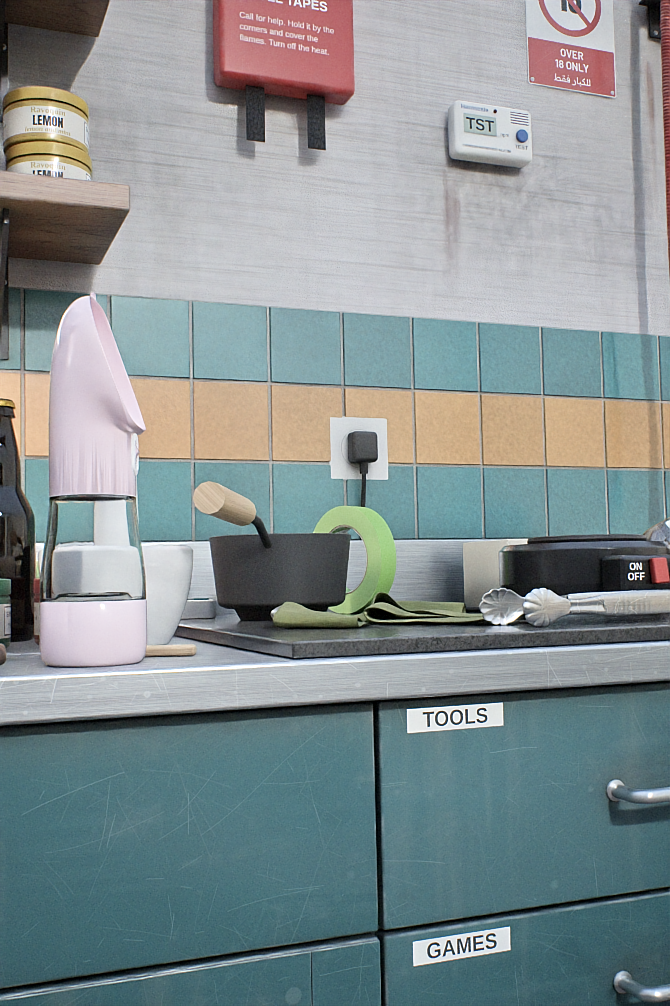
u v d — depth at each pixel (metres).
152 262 1.310
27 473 1.236
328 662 0.701
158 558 0.827
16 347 1.241
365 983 0.707
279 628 0.894
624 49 1.591
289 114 1.389
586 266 1.540
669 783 0.808
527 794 0.764
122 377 0.754
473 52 1.496
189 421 1.309
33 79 1.273
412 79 1.458
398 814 0.727
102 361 0.685
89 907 0.650
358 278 1.409
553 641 0.777
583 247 1.541
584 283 1.537
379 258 1.422
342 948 0.703
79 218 1.112
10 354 1.238
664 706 0.811
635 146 1.586
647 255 1.581
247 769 0.691
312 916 0.701
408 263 1.437
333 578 1.071
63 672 0.644
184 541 1.299
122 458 0.700
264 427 1.343
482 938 0.743
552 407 1.498
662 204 1.597
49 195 1.064
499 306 1.484
